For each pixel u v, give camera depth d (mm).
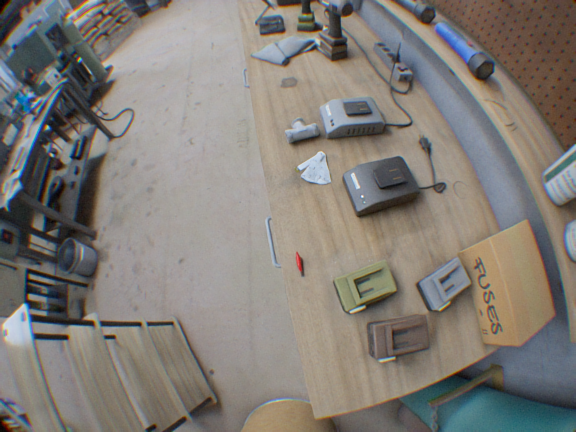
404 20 449
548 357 299
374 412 1066
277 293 1383
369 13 829
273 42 848
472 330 425
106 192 1759
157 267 1484
